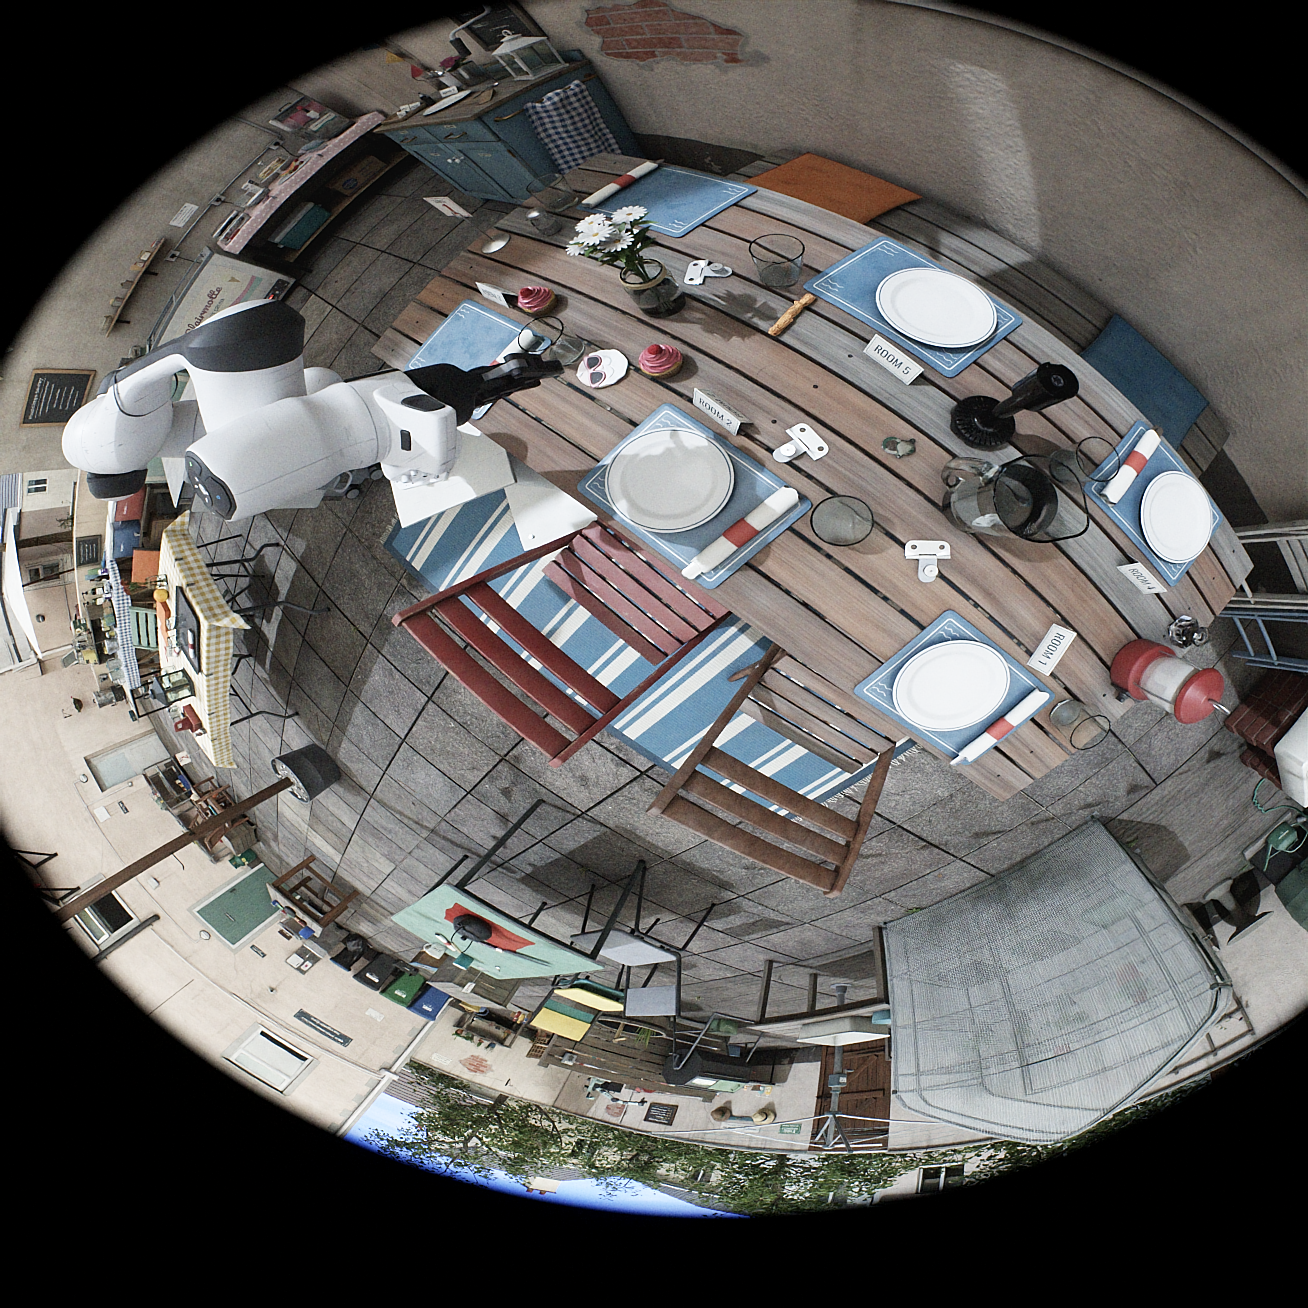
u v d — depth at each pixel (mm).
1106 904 993
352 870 2591
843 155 602
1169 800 1331
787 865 684
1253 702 1102
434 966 2593
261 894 3191
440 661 672
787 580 649
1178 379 630
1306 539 557
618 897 1905
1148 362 639
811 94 352
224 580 1952
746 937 1866
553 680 1603
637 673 1540
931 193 626
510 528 1492
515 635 783
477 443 791
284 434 180
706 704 1527
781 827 742
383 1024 2298
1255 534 734
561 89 353
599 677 1567
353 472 1382
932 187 598
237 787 2849
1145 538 537
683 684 1522
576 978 1642
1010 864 1522
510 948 1144
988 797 1459
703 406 594
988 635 620
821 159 618
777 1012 2192
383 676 1777
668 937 1965
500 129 467
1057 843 1464
